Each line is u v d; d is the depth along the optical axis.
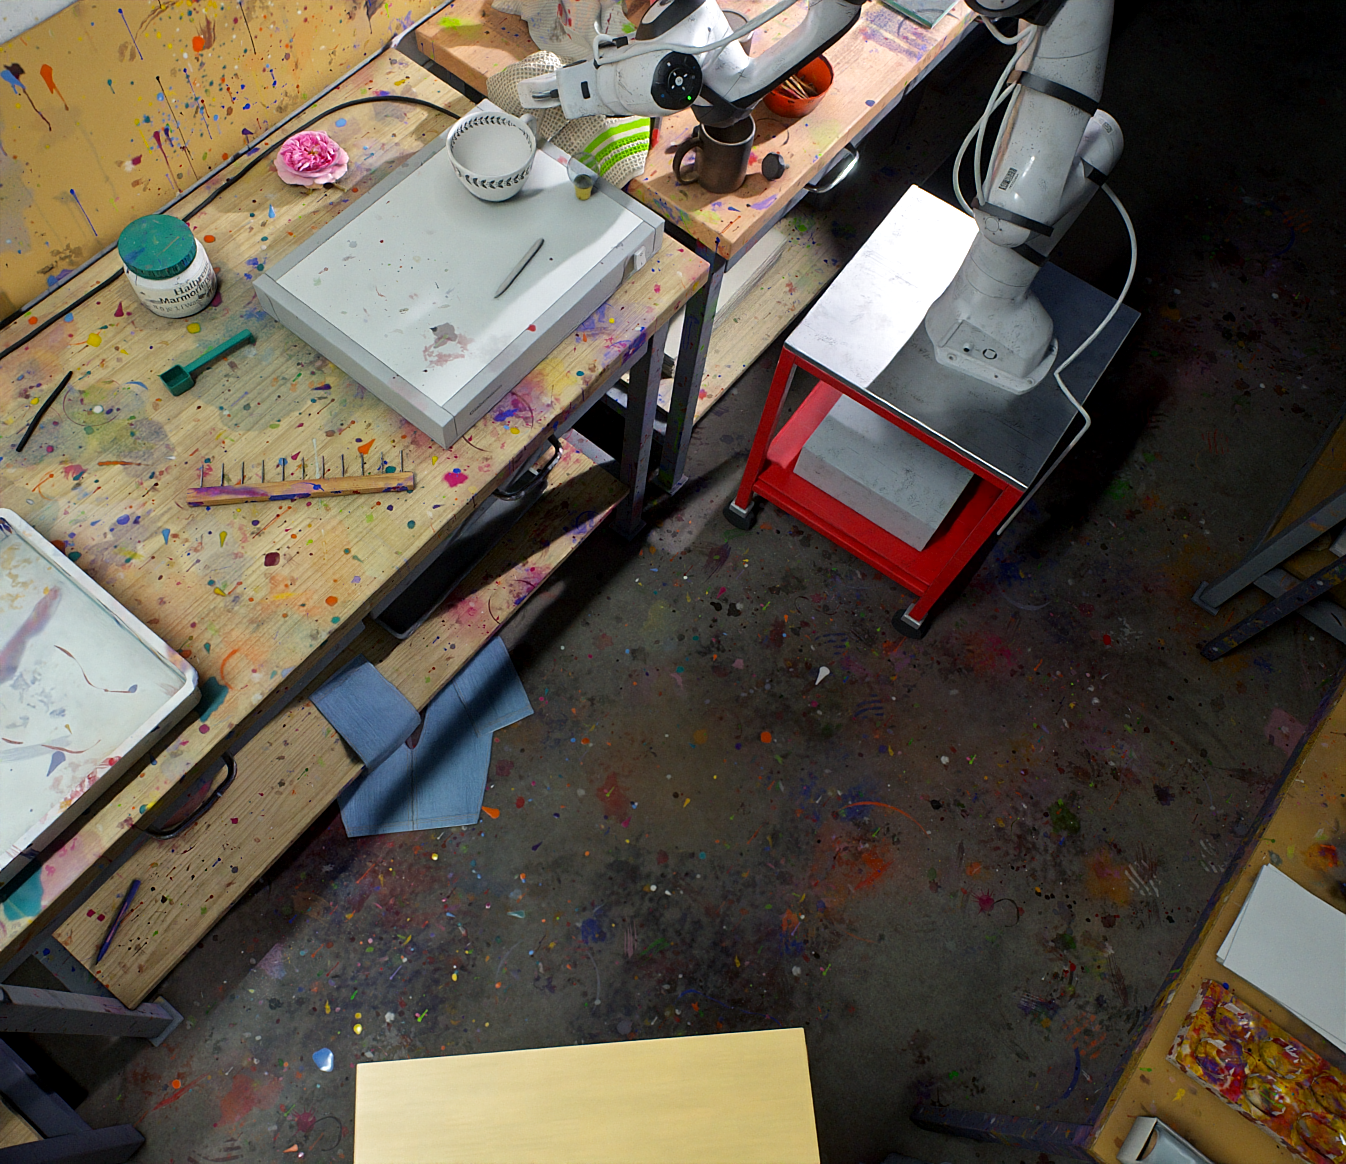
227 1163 1.834
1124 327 1.846
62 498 1.369
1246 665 2.343
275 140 1.624
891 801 2.165
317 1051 1.911
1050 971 2.058
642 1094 1.137
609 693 2.211
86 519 1.360
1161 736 2.264
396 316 1.441
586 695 2.205
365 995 1.953
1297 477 2.345
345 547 1.371
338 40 1.629
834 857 2.113
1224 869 2.161
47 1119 1.672
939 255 1.879
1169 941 2.097
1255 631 2.182
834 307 1.818
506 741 2.155
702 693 2.226
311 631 1.323
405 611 2.023
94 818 1.218
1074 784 2.208
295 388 1.457
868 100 1.748
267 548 1.362
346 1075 1.899
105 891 1.794
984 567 2.391
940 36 1.819
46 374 1.437
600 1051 1.150
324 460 1.418
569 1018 1.962
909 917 2.078
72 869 1.195
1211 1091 1.292
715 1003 1.991
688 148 1.569
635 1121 1.126
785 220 2.471
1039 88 1.364
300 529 1.376
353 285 1.455
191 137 1.522
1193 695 2.306
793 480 2.188
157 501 1.377
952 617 2.337
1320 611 2.192
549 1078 1.136
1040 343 1.737
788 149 1.694
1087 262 2.760
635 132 1.655
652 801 2.129
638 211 1.543
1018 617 2.348
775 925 2.053
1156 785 2.220
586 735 2.172
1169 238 2.812
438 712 2.165
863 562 2.374
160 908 1.790
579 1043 1.947
